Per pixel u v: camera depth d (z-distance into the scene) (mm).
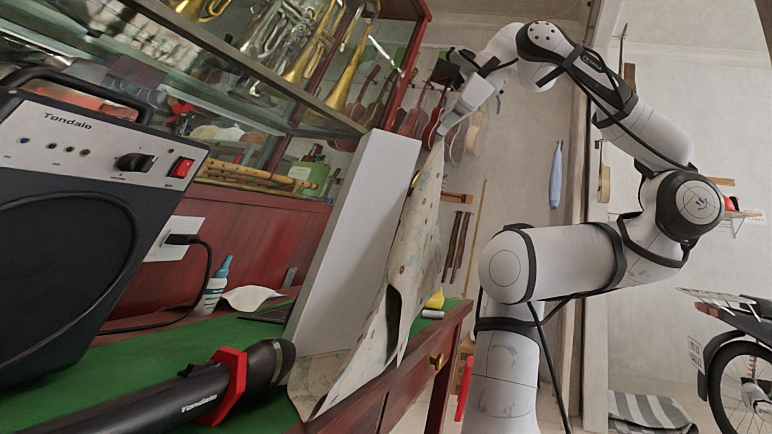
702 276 2555
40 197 274
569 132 3183
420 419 1663
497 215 2818
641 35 3417
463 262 2645
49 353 295
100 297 325
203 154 412
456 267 2566
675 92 3374
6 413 258
